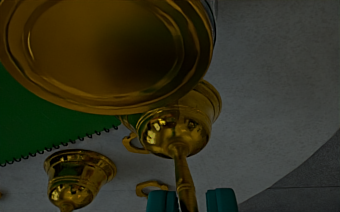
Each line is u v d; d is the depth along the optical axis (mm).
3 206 425
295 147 359
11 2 129
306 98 321
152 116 223
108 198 413
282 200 1224
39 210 429
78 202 339
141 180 393
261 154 366
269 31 281
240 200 413
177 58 143
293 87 314
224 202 158
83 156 360
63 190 336
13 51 141
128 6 129
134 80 149
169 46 139
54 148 364
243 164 376
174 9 130
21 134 336
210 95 250
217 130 346
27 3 129
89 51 141
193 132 217
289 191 1194
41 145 345
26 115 322
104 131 349
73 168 352
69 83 151
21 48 141
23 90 305
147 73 147
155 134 217
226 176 388
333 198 1214
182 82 150
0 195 405
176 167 199
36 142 343
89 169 356
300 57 295
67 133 335
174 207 160
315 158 1095
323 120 337
